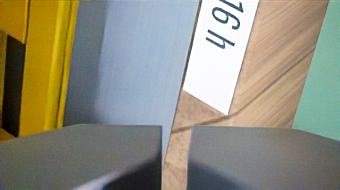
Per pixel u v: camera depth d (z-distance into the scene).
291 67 0.263
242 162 0.073
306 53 0.270
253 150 0.080
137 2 0.599
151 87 0.631
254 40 0.220
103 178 0.065
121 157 0.075
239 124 0.246
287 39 0.243
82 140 0.085
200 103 0.244
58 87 0.535
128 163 0.072
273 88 0.257
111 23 0.627
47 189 0.061
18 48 0.720
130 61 0.633
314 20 0.258
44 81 0.530
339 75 0.275
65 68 0.531
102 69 0.659
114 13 0.620
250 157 0.076
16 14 0.519
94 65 0.663
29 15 0.512
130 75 0.640
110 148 0.080
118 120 0.675
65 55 0.524
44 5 0.498
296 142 0.086
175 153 0.261
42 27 0.508
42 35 0.511
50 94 0.533
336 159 0.076
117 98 0.663
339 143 0.086
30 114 0.555
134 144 0.083
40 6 0.501
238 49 0.224
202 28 0.229
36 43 0.518
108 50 0.644
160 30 0.597
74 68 0.682
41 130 0.555
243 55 0.224
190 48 0.236
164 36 0.597
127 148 0.080
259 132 0.093
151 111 0.644
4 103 0.775
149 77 0.627
